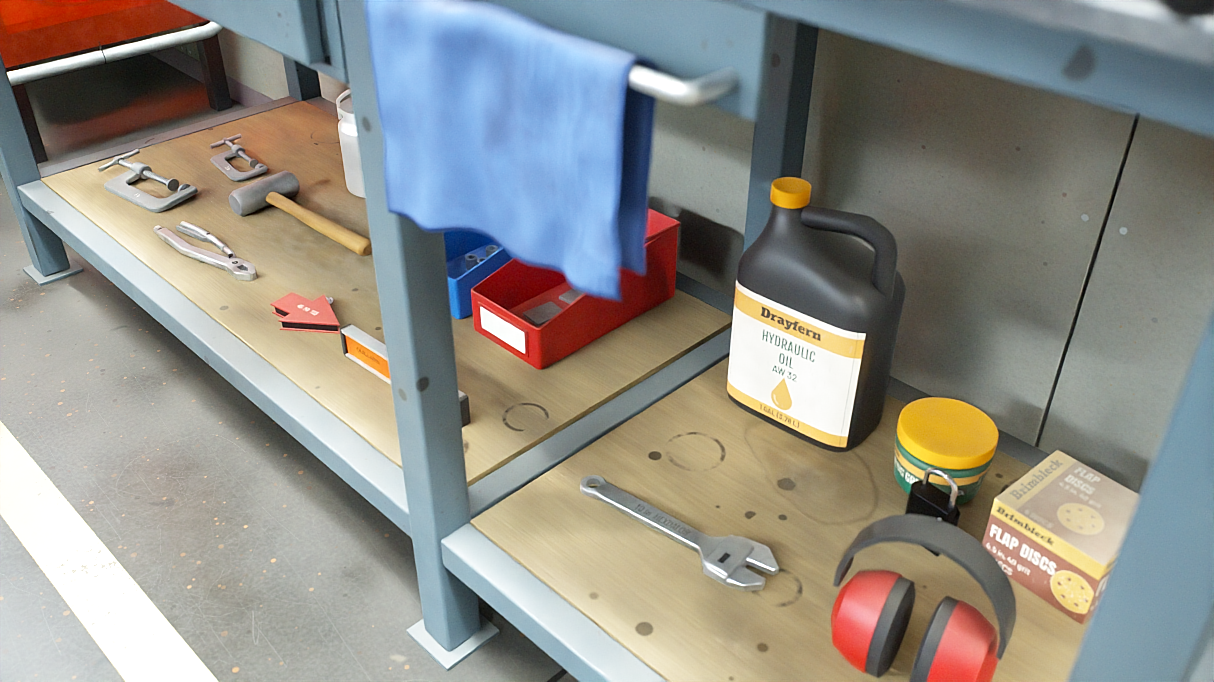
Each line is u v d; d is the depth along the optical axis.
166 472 1.504
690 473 1.227
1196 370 0.461
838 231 1.163
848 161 1.396
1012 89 1.195
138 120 2.550
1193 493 0.485
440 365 1.027
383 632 1.270
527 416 1.312
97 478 1.492
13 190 1.832
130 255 1.635
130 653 1.241
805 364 1.217
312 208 1.768
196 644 1.253
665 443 1.271
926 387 1.455
